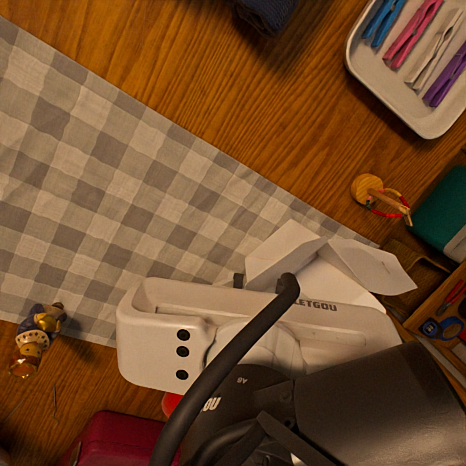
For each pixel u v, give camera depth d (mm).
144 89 277
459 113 327
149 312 202
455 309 1222
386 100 304
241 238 371
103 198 314
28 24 240
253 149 324
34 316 327
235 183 336
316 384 117
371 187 361
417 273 1599
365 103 326
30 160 284
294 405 119
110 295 370
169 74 276
